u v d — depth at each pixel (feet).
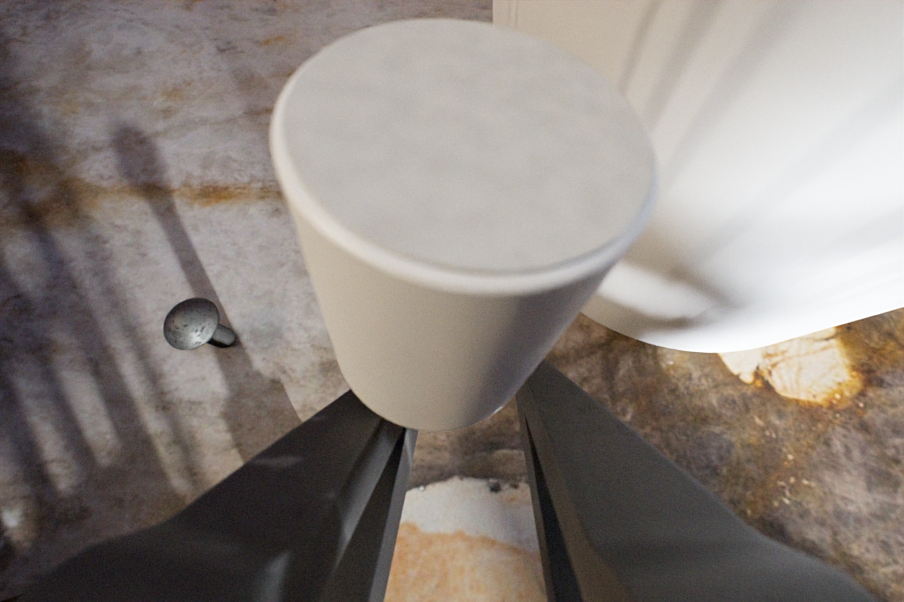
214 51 1.242
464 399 0.184
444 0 1.283
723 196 0.418
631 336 0.865
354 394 0.258
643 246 0.567
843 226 0.389
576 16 0.394
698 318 0.676
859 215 0.371
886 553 0.721
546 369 0.277
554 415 0.228
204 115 1.151
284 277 0.959
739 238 0.459
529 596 0.716
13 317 0.951
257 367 0.884
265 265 0.972
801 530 0.736
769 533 0.736
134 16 1.310
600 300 0.788
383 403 0.209
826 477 0.764
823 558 0.721
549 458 0.213
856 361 0.837
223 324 0.923
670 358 0.853
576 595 0.219
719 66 0.322
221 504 0.178
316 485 0.187
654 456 0.194
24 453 0.842
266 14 1.292
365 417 0.235
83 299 0.960
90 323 0.938
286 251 0.983
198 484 0.805
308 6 1.298
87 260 0.997
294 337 0.905
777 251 0.453
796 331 0.687
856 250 0.415
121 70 1.226
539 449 0.239
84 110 1.174
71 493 0.810
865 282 0.470
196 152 1.104
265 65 1.212
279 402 0.855
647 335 0.826
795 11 0.268
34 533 0.789
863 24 0.256
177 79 1.205
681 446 0.792
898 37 0.253
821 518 0.742
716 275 0.540
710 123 0.362
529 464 0.277
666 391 0.830
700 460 0.782
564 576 0.224
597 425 0.218
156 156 1.105
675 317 0.702
